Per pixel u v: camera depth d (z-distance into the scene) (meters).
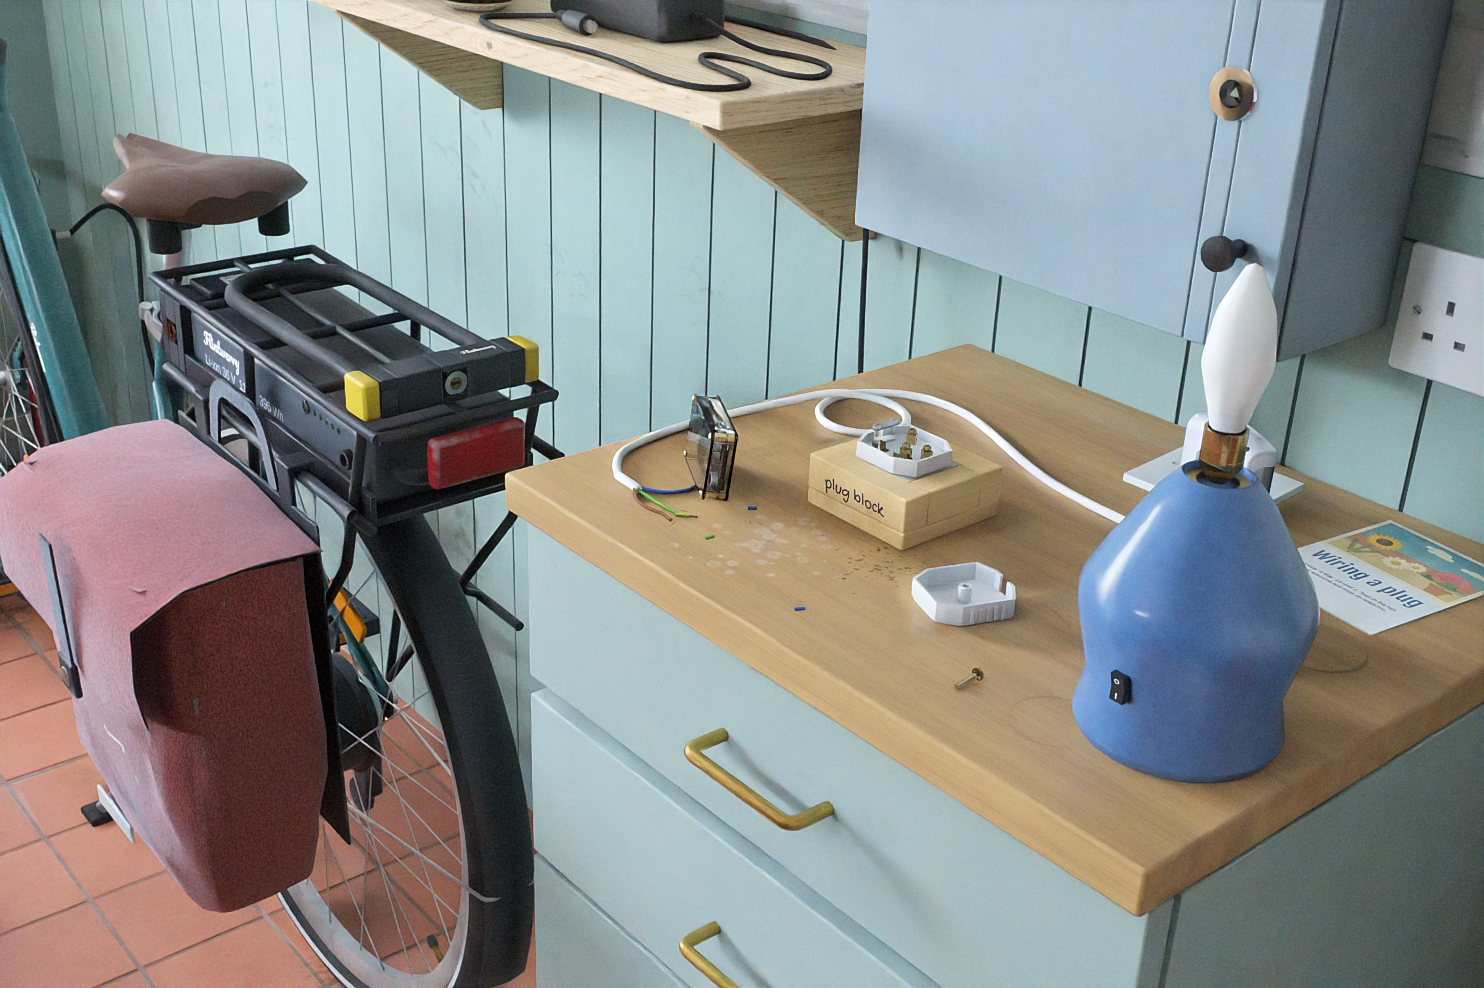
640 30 1.421
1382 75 1.009
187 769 1.429
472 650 1.523
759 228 1.598
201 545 1.390
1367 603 1.020
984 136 1.165
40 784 2.284
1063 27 1.090
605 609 1.113
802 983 1.042
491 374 1.425
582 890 1.238
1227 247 1.007
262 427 1.448
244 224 2.522
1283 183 0.995
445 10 1.520
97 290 3.112
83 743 1.615
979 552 1.065
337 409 1.389
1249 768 0.842
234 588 1.373
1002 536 1.087
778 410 1.267
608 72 1.312
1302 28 0.960
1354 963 0.985
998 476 1.100
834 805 0.970
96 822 2.199
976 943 0.902
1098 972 0.834
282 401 1.507
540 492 1.122
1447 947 1.082
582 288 1.858
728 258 1.645
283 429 1.506
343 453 1.417
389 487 1.426
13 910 2.049
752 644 0.972
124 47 2.717
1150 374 1.283
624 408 1.853
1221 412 0.803
